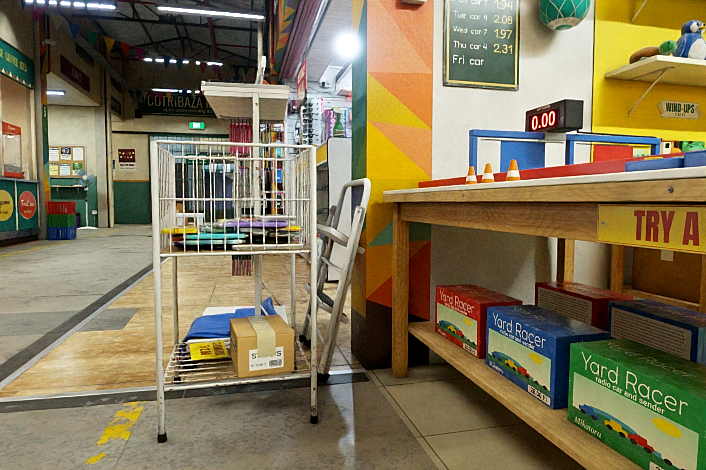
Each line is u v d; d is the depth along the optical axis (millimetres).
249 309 1926
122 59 11070
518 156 1254
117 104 11471
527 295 1753
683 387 650
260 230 1190
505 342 1081
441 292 1421
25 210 6565
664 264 1623
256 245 1172
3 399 1346
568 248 1670
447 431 1181
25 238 6621
